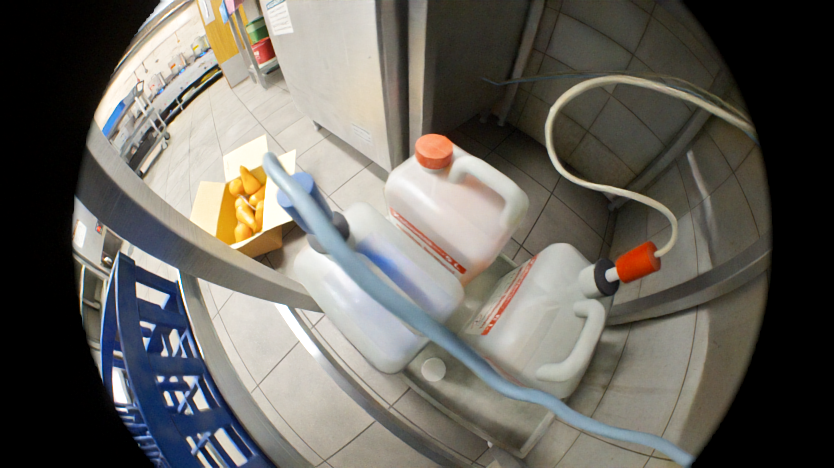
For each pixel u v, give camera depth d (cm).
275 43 38.8
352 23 21.8
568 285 21.2
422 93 33.6
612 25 23.0
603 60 36.3
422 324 5.5
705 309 11.1
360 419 39.7
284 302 29.3
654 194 44.9
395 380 44.9
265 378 41.1
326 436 36.2
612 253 59.4
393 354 18.2
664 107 28.1
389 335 18.8
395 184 26.8
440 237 26.3
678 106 22.4
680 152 31.1
